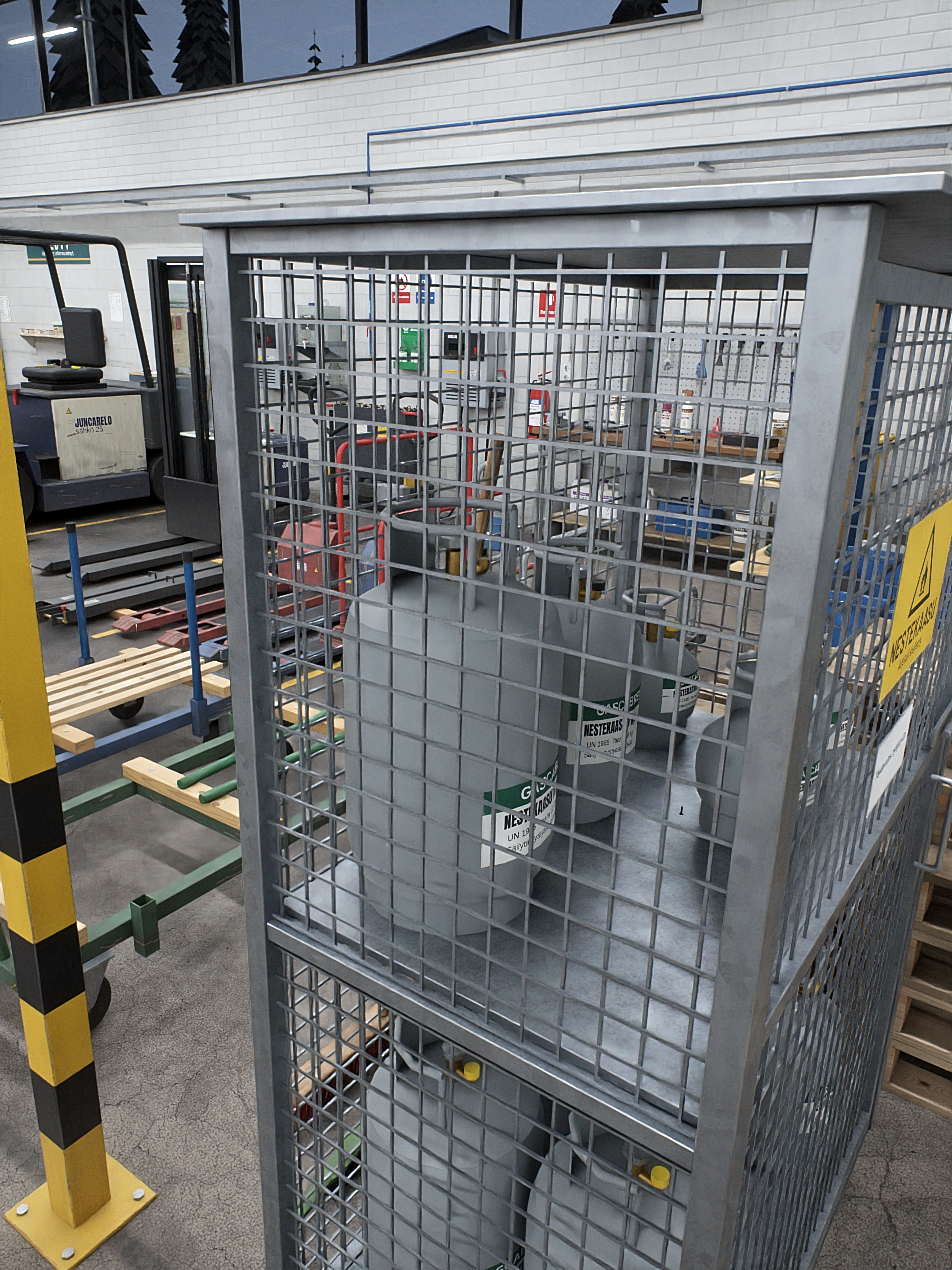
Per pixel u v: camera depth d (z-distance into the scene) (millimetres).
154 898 2392
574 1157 1397
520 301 7402
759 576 4717
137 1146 1989
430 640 1139
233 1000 2409
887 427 927
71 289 10621
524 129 7028
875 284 737
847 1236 1838
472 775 1187
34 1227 1803
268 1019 1383
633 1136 1031
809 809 1500
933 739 1590
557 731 1285
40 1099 1738
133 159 9516
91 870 2945
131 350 10287
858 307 695
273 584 1232
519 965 1236
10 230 6748
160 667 3751
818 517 745
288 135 8312
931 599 1272
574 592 1471
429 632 1147
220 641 4790
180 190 8882
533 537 7500
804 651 780
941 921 2042
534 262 1542
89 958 2234
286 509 6923
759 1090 1090
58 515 7809
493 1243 1464
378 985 1222
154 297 6446
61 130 10036
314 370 1034
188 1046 2258
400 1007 1207
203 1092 2128
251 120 8511
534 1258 1336
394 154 7733
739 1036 912
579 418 7322
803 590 767
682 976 1224
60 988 1654
